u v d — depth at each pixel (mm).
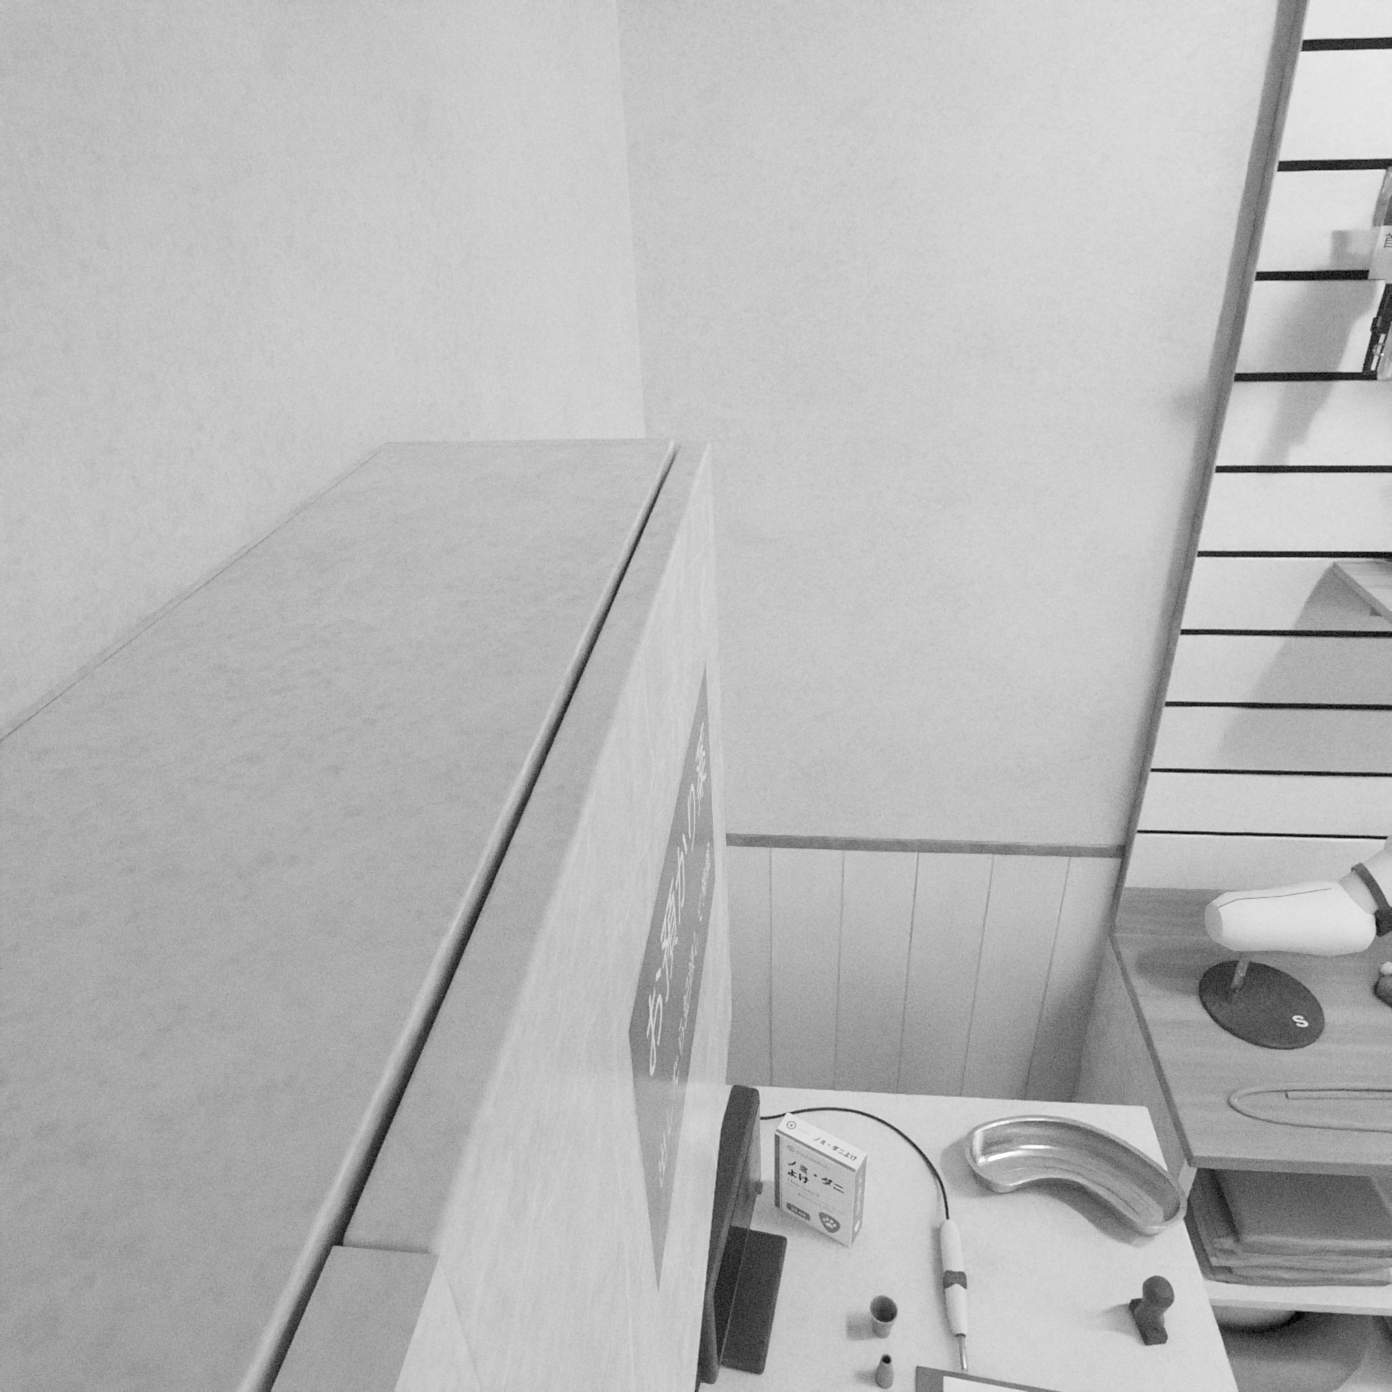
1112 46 925
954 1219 925
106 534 274
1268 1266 1275
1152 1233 891
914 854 1413
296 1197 128
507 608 286
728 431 1144
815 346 1088
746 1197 839
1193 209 984
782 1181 918
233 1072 146
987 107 960
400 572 313
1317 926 1178
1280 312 1002
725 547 1215
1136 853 1349
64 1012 157
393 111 454
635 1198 267
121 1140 136
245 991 160
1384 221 916
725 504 1188
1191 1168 1141
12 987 162
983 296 1045
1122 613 1204
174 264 300
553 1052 178
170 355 300
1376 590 1047
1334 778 1261
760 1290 866
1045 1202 935
